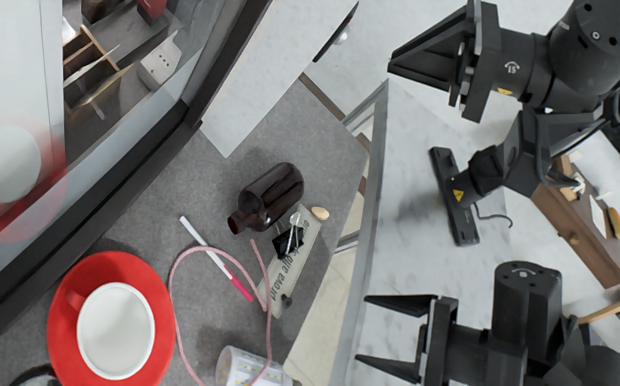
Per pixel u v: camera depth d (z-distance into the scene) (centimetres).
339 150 57.0
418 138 59.6
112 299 35.0
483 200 52.5
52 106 31.1
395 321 37.0
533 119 21.6
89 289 35.8
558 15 85.3
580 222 71.4
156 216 44.1
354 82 168.1
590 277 84.6
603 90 14.6
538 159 20.2
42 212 31.7
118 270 37.7
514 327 18.2
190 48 43.6
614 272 61.3
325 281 126.7
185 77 46.6
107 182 43.8
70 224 39.3
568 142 30.7
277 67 37.4
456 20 27.5
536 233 106.0
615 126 23.1
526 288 18.5
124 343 32.4
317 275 42.4
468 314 37.8
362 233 49.3
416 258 43.5
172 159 49.2
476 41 22.9
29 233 32.9
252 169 51.5
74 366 29.9
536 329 16.4
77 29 60.6
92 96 42.6
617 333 71.8
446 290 40.3
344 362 35.0
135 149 47.7
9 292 32.6
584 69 15.0
